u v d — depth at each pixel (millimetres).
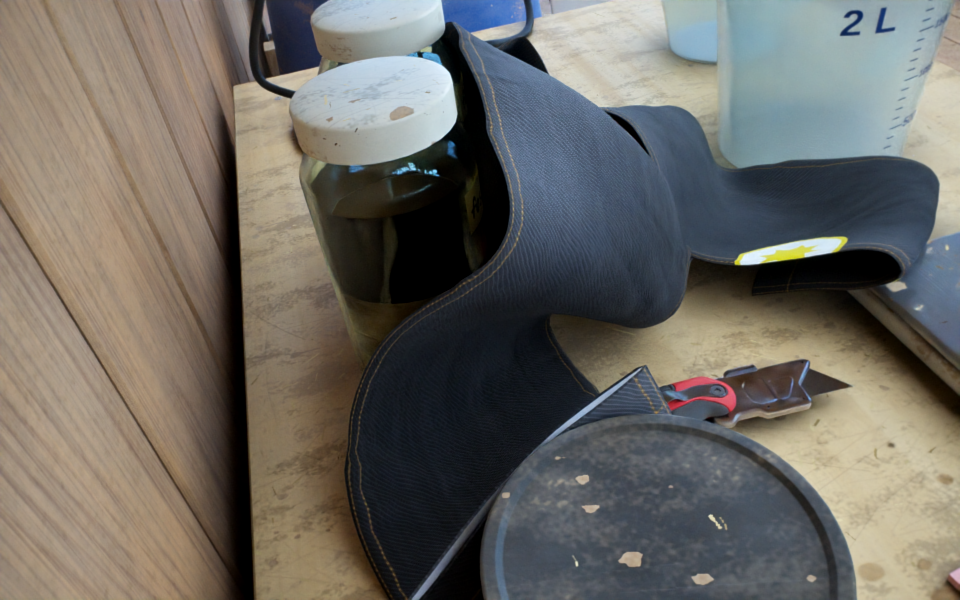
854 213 458
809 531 231
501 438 395
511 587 229
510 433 396
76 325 290
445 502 370
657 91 681
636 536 237
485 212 495
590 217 349
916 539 330
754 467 251
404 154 329
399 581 340
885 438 371
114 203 366
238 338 576
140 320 357
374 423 373
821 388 386
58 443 241
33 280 255
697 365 423
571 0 2293
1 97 271
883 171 484
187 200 530
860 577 320
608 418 272
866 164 497
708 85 677
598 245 349
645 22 805
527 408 409
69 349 269
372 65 362
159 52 572
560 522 244
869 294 423
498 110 348
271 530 374
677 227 413
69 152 324
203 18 875
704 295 466
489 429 401
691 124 551
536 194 330
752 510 239
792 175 521
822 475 360
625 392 276
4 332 227
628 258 366
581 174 358
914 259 397
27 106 292
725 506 241
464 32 391
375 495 366
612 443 265
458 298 332
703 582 223
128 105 442
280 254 557
